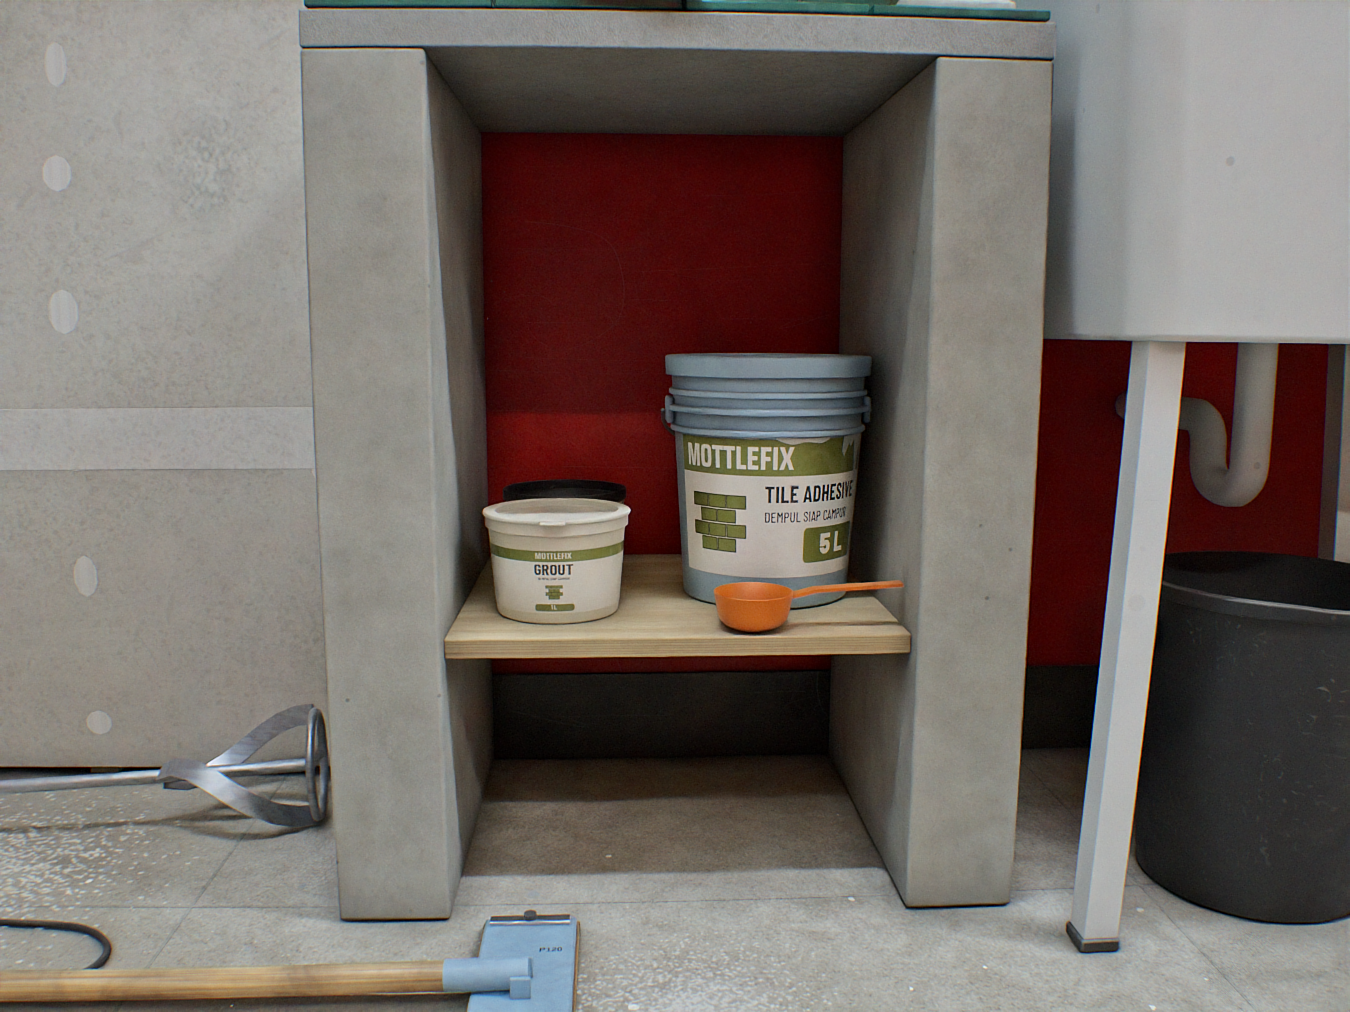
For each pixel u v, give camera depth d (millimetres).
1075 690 1397
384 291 900
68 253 1206
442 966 853
